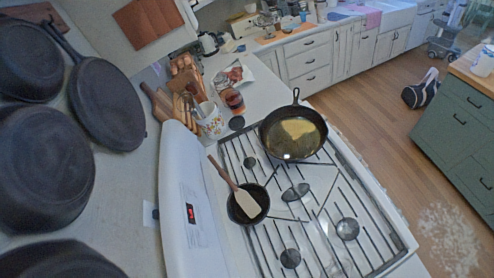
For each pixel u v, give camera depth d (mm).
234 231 536
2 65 106
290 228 467
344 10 1459
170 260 292
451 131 782
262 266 450
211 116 714
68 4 264
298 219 477
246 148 762
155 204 411
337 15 1394
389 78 1823
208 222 460
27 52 140
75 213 170
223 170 609
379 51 1736
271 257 461
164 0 365
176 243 318
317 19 1336
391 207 412
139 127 441
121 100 392
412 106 1405
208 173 688
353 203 483
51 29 213
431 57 1753
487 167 549
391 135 1390
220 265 377
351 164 556
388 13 1329
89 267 130
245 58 1260
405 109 1487
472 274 484
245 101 937
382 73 1914
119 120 357
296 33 1320
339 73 1812
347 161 556
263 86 973
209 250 380
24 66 135
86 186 198
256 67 1128
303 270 406
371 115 1606
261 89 961
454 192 842
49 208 125
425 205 913
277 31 1440
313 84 1809
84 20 312
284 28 1428
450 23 1264
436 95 829
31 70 147
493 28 1644
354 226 421
